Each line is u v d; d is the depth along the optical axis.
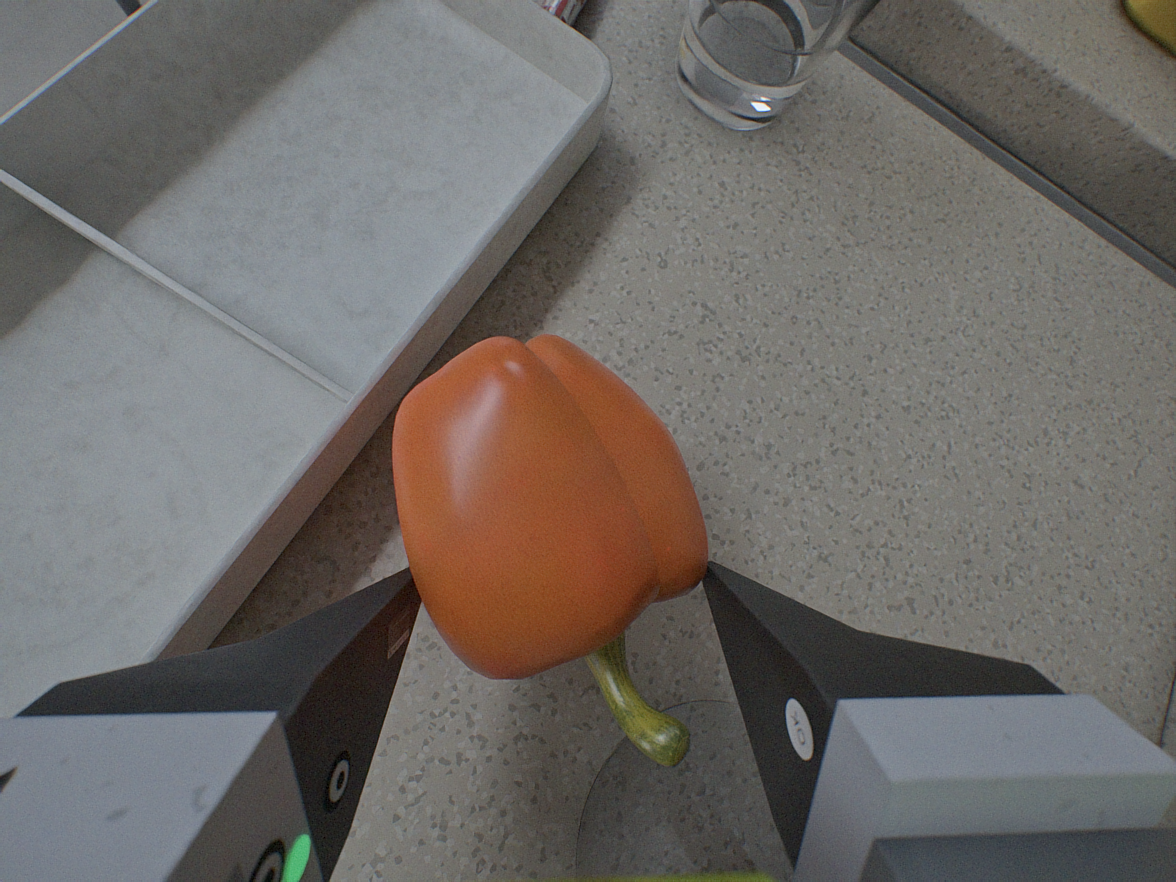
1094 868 0.054
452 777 0.143
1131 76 0.230
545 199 0.171
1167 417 0.218
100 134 0.149
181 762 0.054
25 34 1.058
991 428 0.201
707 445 0.177
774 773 0.082
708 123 0.206
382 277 0.165
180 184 0.159
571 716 0.152
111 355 0.146
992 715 0.061
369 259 0.165
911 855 0.054
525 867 0.142
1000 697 0.064
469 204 0.176
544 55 0.179
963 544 0.188
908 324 0.204
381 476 0.156
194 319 0.152
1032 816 0.056
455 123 0.181
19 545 0.133
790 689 0.076
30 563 0.132
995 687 0.069
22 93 1.033
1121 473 0.208
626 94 0.202
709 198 0.199
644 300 0.185
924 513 0.188
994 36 0.224
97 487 0.138
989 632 0.182
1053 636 0.187
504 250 0.163
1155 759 0.056
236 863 0.053
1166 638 0.195
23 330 0.143
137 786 0.051
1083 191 0.255
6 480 0.135
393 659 0.100
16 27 1.058
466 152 0.179
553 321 0.177
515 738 0.148
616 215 0.190
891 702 0.063
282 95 0.171
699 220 0.196
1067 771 0.054
